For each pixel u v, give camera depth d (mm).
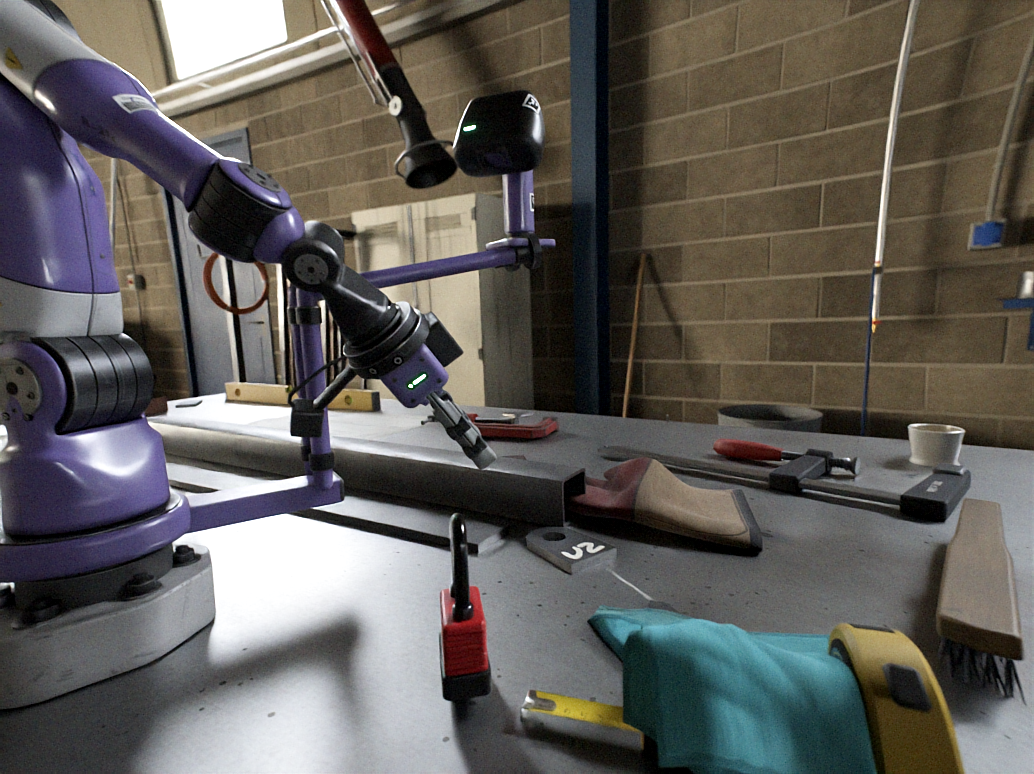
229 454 1020
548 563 594
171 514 489
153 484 489
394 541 666
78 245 452
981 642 404
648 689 337
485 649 383
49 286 443
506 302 3312
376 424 1334
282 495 573
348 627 495
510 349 3369
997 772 355
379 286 580
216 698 418
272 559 636
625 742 359
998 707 401
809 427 2463
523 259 629
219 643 484
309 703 405
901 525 671
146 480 485
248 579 593
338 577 585
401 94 3389
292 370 3384
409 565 603
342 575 589
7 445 459
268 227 395
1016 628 407
